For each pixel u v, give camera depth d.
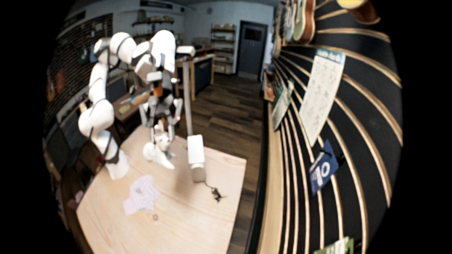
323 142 0.306
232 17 3.721
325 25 0.273
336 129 0.240
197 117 2.341
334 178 0.207
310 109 0.450
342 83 0.215
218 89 3.524
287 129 0.766
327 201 0.192
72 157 0.423
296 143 0.557
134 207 0.372
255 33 6.260
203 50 2.622
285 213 0.423
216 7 3.657
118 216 0.298
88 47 0.962
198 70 2.772
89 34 0.820
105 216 0.252
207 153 0.709
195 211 0.442
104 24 1.155
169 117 0.290
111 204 0.322
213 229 0.389
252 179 1.411
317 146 0.342
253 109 2.787
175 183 0.532
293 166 0.523
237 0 3.204
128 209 0.350
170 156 0.304
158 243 0.290
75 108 0.828
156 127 0.247
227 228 0.396
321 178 0.211
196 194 0.506
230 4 3.447
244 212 1.082
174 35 4.091
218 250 0.319
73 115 0.785
